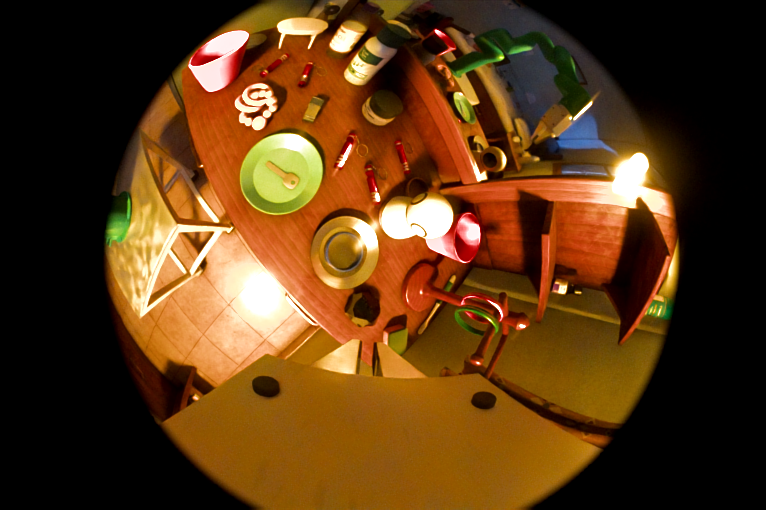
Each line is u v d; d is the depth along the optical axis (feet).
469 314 0.856
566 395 0.641
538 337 1.228
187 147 1.290
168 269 1.441
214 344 2.064
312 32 0.404
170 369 1.135
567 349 0.934
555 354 0.990
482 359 0.567
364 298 1.053
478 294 0.719
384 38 0.446
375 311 1.054
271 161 0.703
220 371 2.071
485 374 0.771
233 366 2.283
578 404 0.492
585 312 0.983
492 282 1.880
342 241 1.001
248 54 0.325
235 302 2.380
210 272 2.057
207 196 1.852
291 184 0.783
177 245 1.564
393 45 0.498
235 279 2.367
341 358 0.275
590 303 0.905
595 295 0.835
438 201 0.818
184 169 1.123
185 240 1.676
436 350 1.764
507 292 1.777
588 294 0.902
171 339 1.357
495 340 1.493
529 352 1.181
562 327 1.118
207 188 1.820
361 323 1.013
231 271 2.313
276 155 0.710
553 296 1.267
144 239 0.371
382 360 0.296
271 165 0.702
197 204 1.748
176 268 1.573
